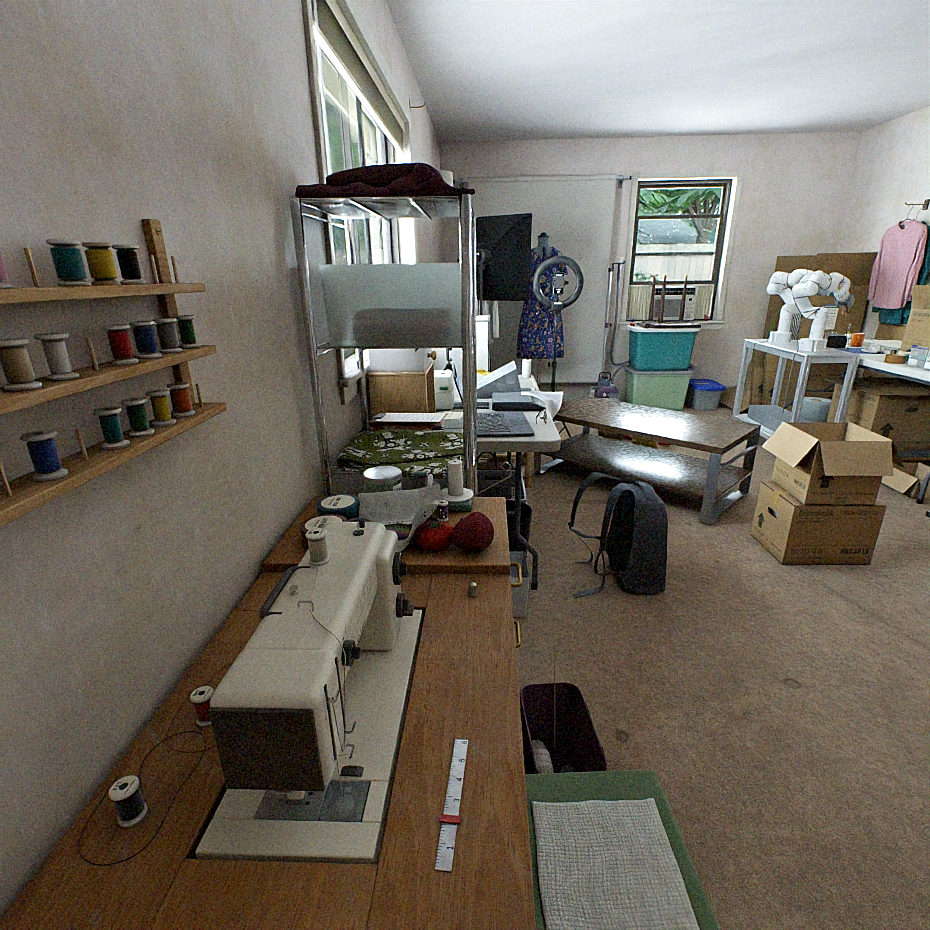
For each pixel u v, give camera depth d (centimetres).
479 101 372.5
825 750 151.2
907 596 221.5
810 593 224.5
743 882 118.9
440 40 274.6
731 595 224.0
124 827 54.9
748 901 115.3
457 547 103.4
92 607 60.4
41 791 53.6
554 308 370.4
